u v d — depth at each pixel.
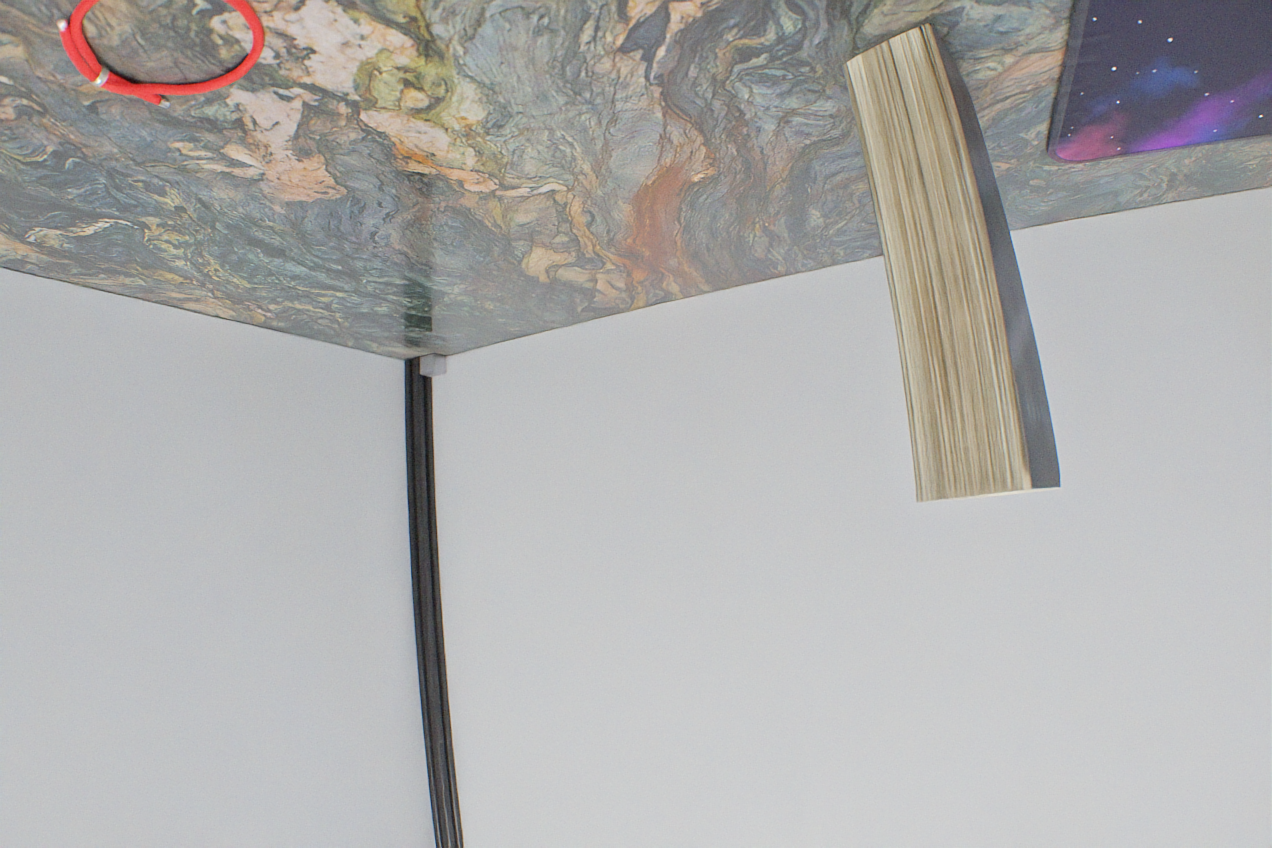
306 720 0.509
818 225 0.422
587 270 0.477
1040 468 0.218
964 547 0.432
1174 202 0.380
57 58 0.197
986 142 0.321
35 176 0.265
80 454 0.385
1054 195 0.378
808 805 0.461
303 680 0.514
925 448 0.234
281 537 0.520
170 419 0.448
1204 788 0.337
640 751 0.529
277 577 0.510
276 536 0.516
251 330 0.517
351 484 0.591
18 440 0.349
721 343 0.530
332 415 0.582
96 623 0.378
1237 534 0.347
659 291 0.530
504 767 0.590
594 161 0.333
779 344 0.508
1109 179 0.354
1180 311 0.375
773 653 0.487
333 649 0.546
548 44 0.242
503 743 0.593
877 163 0.249
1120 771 0.365
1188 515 0.364
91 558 0.383
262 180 0.312
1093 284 0.404
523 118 0.290
